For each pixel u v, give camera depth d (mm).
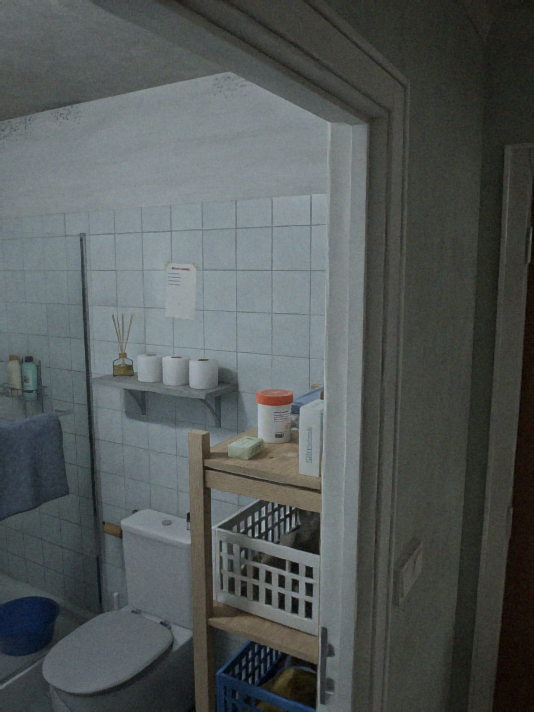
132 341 2423
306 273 1979
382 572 1102
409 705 1441
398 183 1004
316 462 1261
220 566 1497
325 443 1106
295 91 784
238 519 1580
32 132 2580
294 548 1509
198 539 1424
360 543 1087
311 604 1424
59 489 2338
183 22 558
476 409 1759
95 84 2162
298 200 1957
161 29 603
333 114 903
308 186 1941
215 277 2169
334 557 1119
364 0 847
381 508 1066
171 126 2190
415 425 1256
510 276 1650
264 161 2011
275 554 1399
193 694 2382
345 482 1073
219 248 2143
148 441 2453
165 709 2205
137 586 2350
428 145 1184
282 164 1978
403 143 1008
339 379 1065
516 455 1718
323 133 1889
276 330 2067
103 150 2378
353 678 1126
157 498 2471
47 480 2295
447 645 1807
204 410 2279
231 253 2120
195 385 2088
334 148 1010
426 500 1397
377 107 920
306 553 1356
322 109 875
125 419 2504
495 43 1591
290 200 1972
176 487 2408
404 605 1306
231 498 2270
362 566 1091
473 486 1794
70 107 2442
